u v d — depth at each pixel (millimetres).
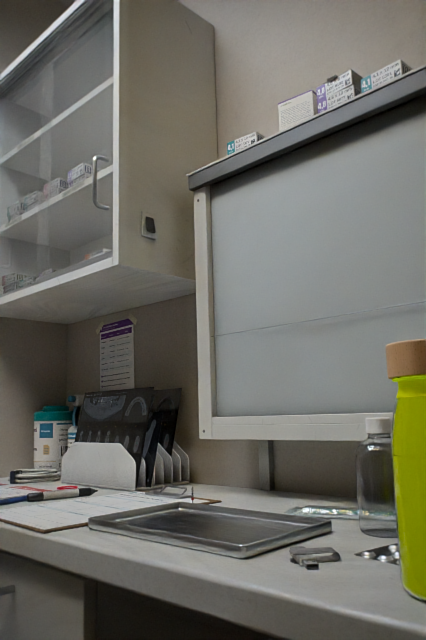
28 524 751
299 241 938
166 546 618
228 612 482
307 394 894
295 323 925
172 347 1304
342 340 860
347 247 871
